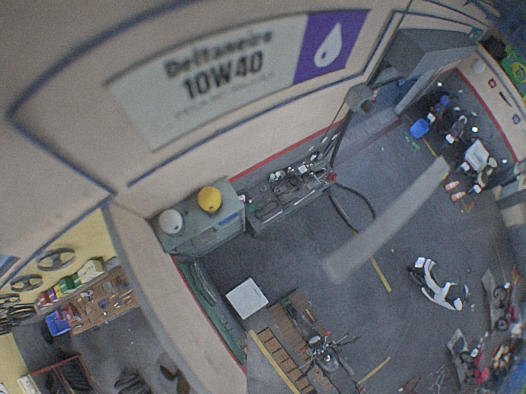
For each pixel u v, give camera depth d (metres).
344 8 0.931
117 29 0.509
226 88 1.175
